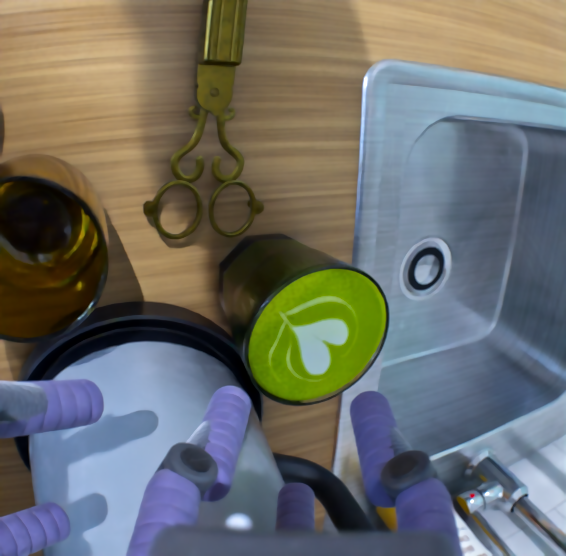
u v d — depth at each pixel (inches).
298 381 10.36
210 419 5.56
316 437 16.33
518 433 22.40
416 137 13.17
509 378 24.94
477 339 28.25
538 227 24.55
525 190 24.92
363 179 12.98
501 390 24.01
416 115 12.89
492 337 28.08
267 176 12.02
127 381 9.64
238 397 6.15
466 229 24.52
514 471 23.07
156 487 4.10
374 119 12.37
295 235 12.98
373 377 16.10
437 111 13.10
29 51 8.66
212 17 9.06
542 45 13.82
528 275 25.74
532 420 22.53
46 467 8.53
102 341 10.90
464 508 18.89
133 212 11.05
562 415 24.10
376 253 14.14
